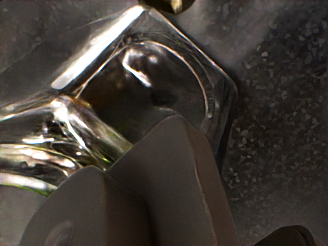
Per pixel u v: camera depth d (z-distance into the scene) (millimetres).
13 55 190
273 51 172
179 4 124
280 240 86
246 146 192
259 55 174
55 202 67
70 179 67
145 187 68
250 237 213
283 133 186
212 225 55
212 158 68
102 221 56
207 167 65
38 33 184
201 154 66
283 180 196
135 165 72
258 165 195
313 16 164
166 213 62
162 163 67
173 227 59
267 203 203
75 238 59
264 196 201
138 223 61
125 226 59
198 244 55
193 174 61
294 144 188
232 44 173
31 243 67
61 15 179
